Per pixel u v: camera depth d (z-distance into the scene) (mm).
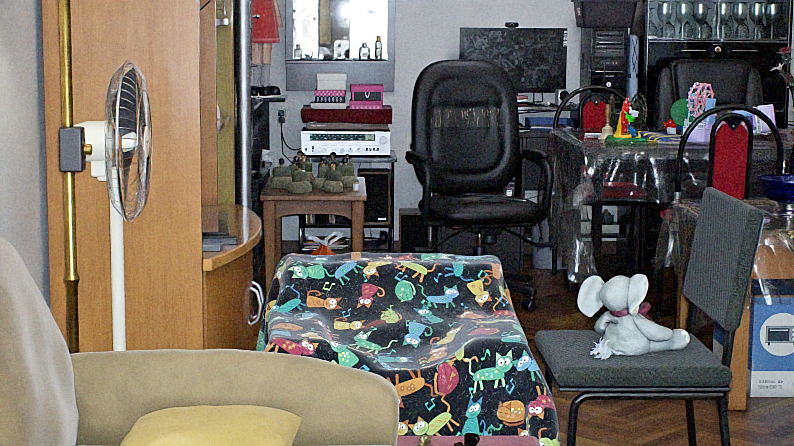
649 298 6731
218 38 5720
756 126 6469
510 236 7400
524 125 7868
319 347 3556
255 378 2984
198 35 3858
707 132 6259
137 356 2996
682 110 6592
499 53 7616
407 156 6538
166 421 2762
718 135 5743
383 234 7578
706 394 3418
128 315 3964
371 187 7427
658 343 3534
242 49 5773
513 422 3560
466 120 6692
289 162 7859
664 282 7139
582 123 7241
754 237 3357
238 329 4278
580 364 3434
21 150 3689
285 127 7825
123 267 3676
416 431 3596
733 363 4789
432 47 7790
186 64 3869
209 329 4023
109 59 3860
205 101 4984
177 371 2980
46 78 3863
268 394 2981
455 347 3682
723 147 5756
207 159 5013
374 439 2996
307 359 3022
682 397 3417
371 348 3778
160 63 3866
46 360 2620
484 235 6429
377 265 4062
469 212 6268
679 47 7413
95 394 2969
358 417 2990
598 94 7226
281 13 7739
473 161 6697
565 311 6422
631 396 3412
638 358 3498
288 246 7911
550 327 6090
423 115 6615
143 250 3939
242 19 5756
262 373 2988
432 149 6638
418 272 4047
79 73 3864
